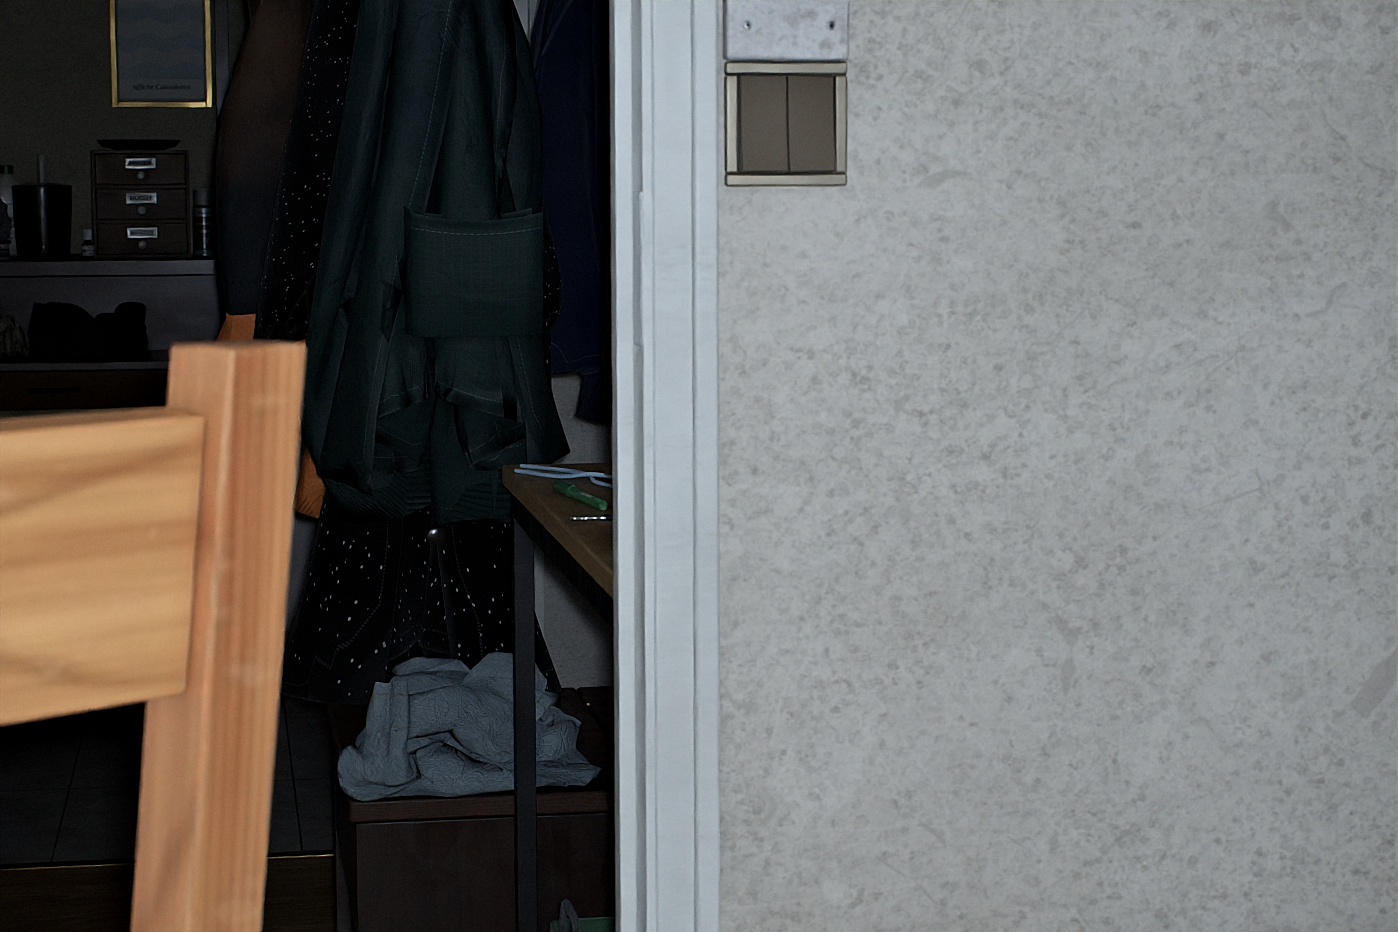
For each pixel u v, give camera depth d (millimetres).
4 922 4063
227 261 3166
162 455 1095
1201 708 1876
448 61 2815
